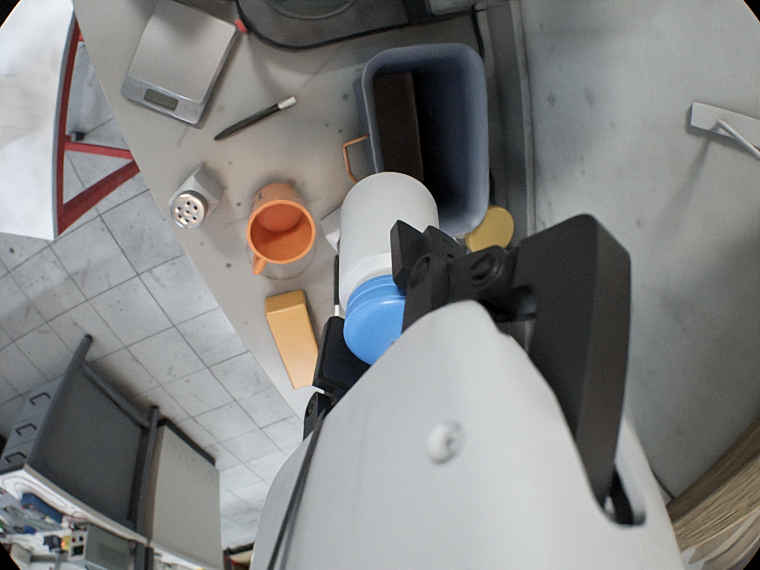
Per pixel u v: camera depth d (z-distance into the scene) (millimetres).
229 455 2022
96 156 988
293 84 380
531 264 63
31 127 328
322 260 519
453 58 308
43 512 724
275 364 595
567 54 325
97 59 281
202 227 434
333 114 414
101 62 285
